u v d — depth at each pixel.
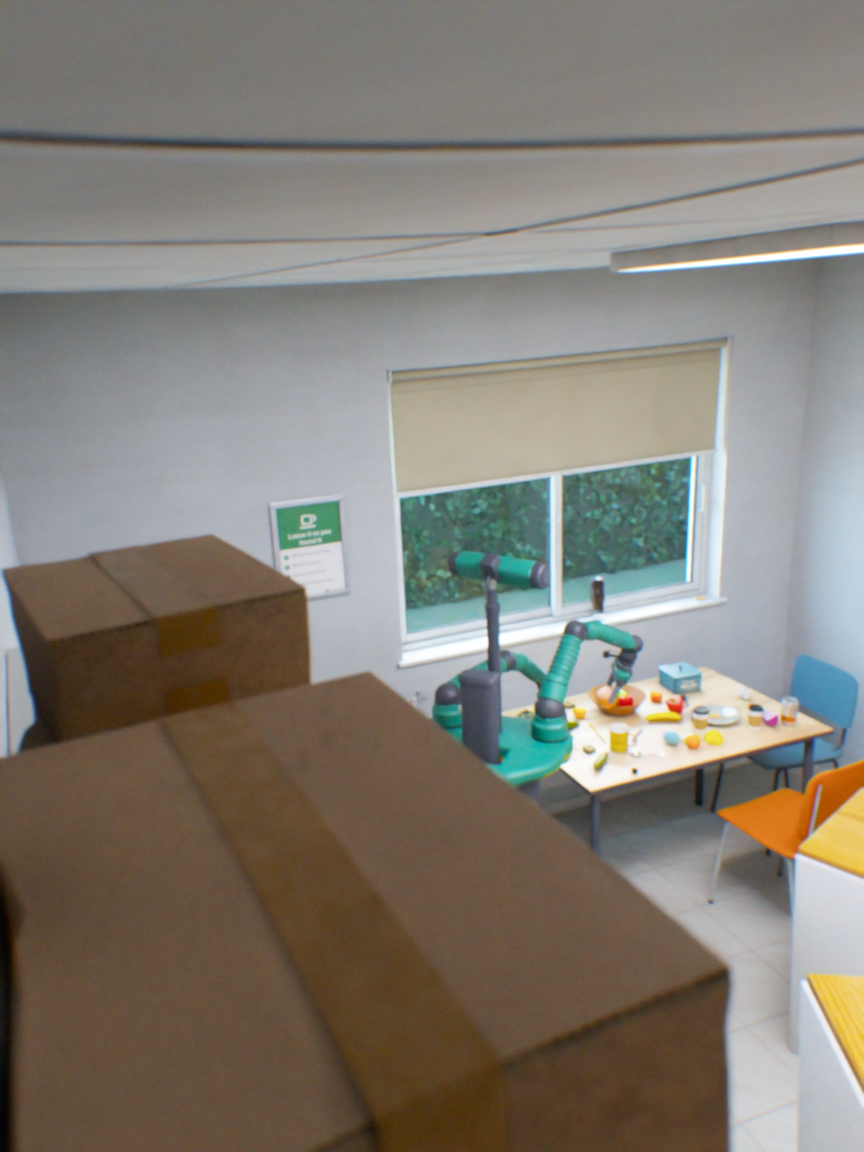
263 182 0.509
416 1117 0.324
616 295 4.302
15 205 0.587
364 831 0.483
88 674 0.692
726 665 5.139
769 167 0.630
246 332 3.724
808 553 4.998
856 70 0.339
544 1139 0.355
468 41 0.250
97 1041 0.362
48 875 0.469
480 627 4.653
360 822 0.491
